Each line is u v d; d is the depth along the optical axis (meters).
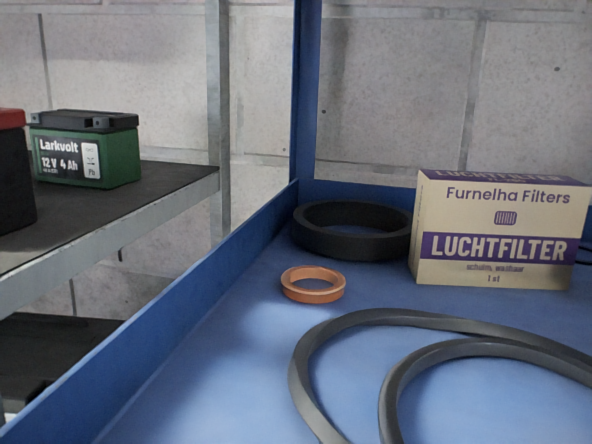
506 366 0.329
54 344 0.590
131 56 0.702
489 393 0.300
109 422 0.260
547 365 0.325
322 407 0.282
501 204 0.425
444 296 0.430
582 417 0.281
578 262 0.516
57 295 0.877
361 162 0.669
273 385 0.300
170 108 0.712
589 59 0.566
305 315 0.387
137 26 0.686
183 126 0.716
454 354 0.330
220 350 0.335
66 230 0.418
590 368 0.311
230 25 0.654
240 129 0.702
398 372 0.292
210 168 0.691
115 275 0.832
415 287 0.446
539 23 0.567
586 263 0.514
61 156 0.554
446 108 0.621
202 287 0.368
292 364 0.302
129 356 0.274
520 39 0.577
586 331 0.379
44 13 0.719
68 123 0.536
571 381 0.315
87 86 0.733
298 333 0.360
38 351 0.574
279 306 0.400
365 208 0.609
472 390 0.303
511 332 0.351
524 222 0.430
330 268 0.453
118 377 0.265
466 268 0.446
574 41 0.564
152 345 0.300
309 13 0.585
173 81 0.698
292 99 0.595
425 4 0.590
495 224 0.431
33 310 0.904
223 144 0.677
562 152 0.604
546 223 0.430
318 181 0.642
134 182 0.593
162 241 0.787
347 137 0.663
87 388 0.238
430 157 0.645
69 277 0.394
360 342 0.352
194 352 0.331
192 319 0.356
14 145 0.399
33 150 0.564
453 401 0.292
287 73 0.656
